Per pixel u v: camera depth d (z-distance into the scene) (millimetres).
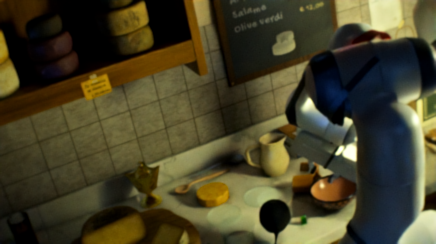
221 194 1775
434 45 1436
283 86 2037
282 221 1496
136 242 1624
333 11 2001
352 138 1247
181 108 1903
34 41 1487
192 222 1720
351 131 1233
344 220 1585
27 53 1632
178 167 1957
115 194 1894
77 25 1666
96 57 1649
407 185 836
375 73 841
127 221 1589
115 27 1531
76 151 1802
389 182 833
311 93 879
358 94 844
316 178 1804
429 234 941
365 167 849
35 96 1449
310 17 1971
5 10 1565
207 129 1970
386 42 867
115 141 1846
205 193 1799
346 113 860
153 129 1887
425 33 1438
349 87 838
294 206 1695
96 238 1555
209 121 1963
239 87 1966
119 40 1558
